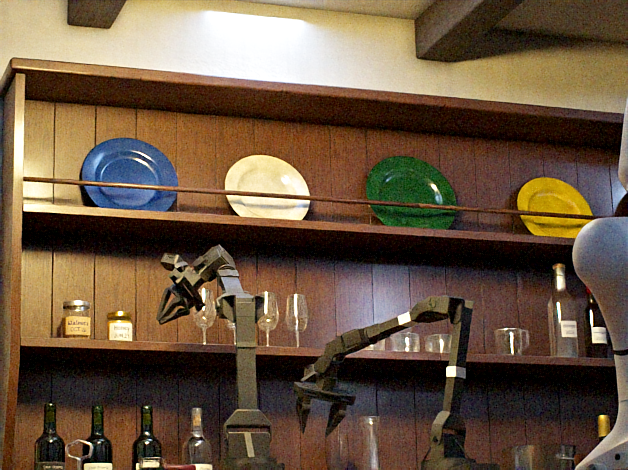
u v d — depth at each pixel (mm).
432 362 4324
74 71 4141
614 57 5004
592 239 2156
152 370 4238
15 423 4085
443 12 4589
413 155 4649
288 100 4383
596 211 4804
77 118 4343
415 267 4562
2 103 4319
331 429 3880
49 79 4171
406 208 4561
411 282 4546
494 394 4544
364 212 4553
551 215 4635
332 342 3837
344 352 3810
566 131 4707
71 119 4337
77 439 3799
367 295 4492
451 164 4682
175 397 4240
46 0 4434
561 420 4593
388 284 4521
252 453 3443
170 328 4282
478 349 4562
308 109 4459
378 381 4439
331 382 3857
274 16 4651
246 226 4235
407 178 4616
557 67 4925
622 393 2178
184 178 4401
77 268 4240
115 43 4469
